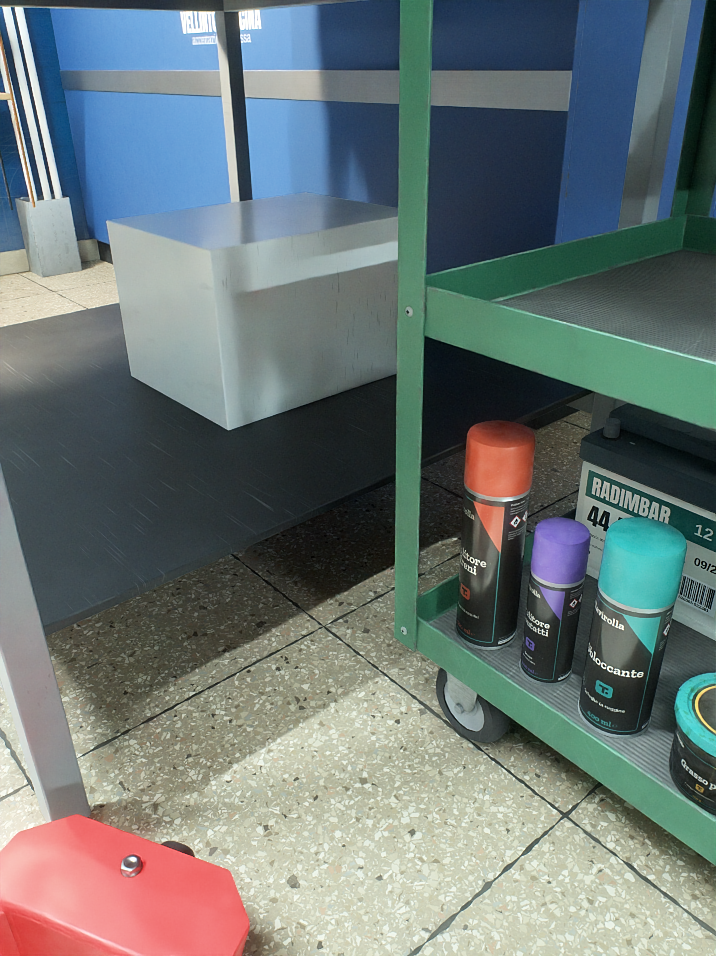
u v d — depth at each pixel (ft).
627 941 2.239
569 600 2.372
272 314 3.484
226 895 2.054
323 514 4.360
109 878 2.101
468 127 4.820
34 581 2.540
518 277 2.473
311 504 2.953
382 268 3.825
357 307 3.805
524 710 2.359
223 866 2.465
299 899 2.365
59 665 3.298
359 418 3.652
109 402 3.866
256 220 3.737
